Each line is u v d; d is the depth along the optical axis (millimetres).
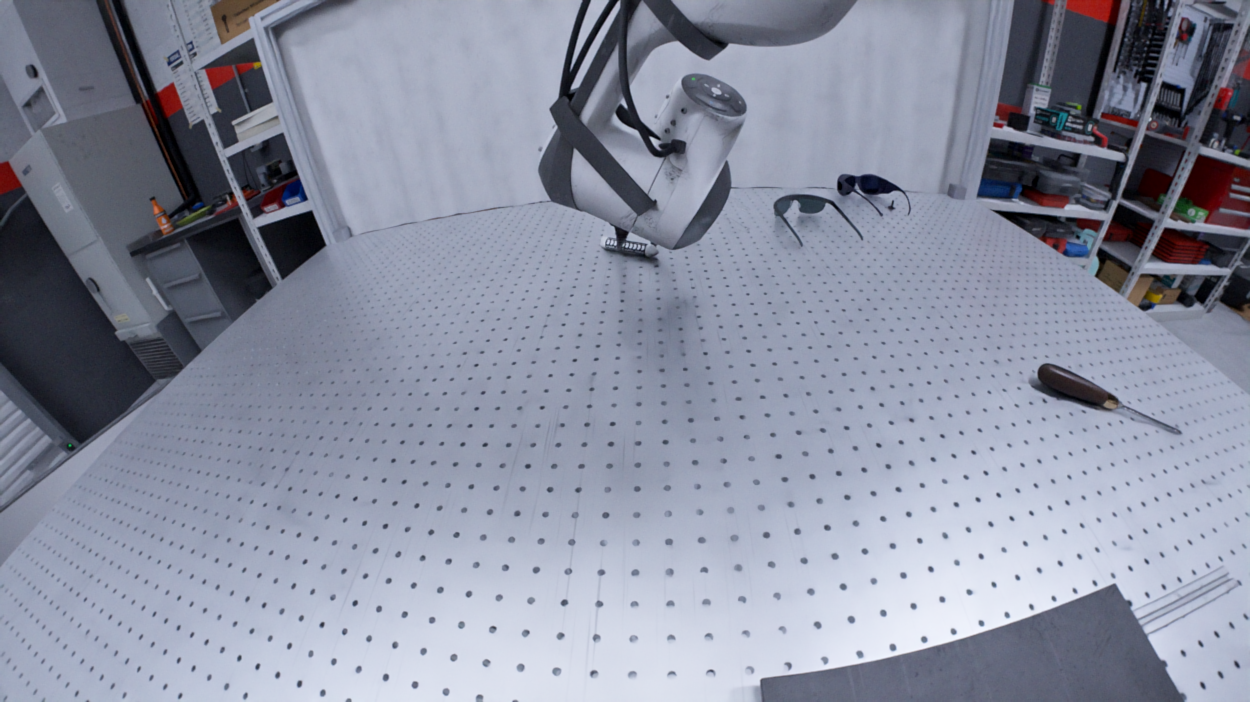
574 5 723
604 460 366
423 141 910
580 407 423
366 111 854
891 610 223
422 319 602
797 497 312
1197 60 913
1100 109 1233
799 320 506
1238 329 1192
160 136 1493
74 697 141
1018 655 156
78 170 1024
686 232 368
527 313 580
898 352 436
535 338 529
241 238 1667
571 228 832
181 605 232
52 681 143
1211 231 1008
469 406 438
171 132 1493
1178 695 97
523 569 286
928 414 357
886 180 862
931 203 854
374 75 794
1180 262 1200
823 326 491
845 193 854
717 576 269
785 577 260
